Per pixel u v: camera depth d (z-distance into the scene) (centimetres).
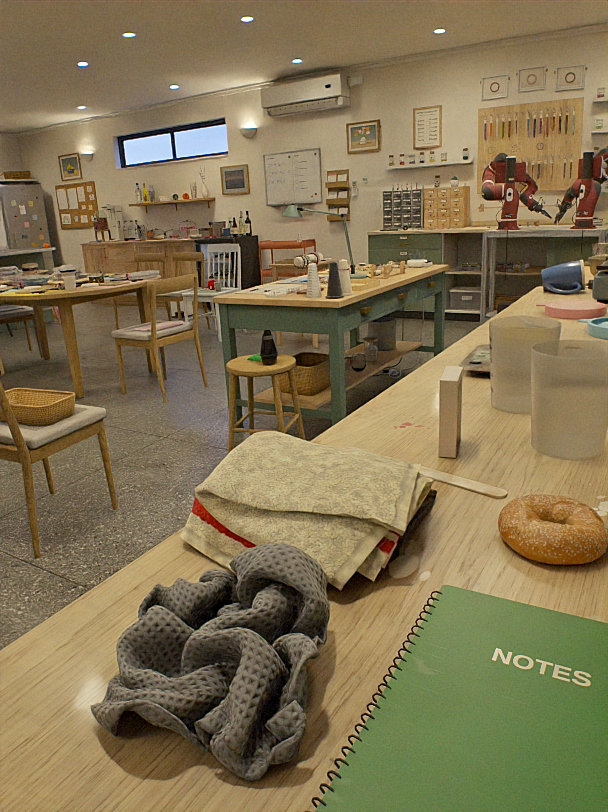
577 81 529.3
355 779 28.9
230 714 32.0
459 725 31.6
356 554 45.2
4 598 200.6
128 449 325.1
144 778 30.9
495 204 599.2
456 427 66.5
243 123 720.7
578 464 64.1
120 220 861.4
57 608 194.1
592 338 118.5
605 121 528.3
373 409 85.2
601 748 29.5
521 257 600.1
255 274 760.1
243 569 41.0
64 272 396.4
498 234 518.8
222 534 51.2
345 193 676.6
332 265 284.6
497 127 570.8
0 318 529.1
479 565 47.6
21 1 377.9
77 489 280.2
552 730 30.8
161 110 777.6
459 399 67.7
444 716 32.3
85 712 35.4
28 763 32.0
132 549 226.9
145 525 244.1
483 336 125.3
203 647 35.4
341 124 657.8
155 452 318.8
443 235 588.4
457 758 29.7
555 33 523.9
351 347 457.0
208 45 518.5
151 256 658.1
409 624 41.5
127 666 35.7
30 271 692.9
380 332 407.9
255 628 37.0
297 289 314.6
